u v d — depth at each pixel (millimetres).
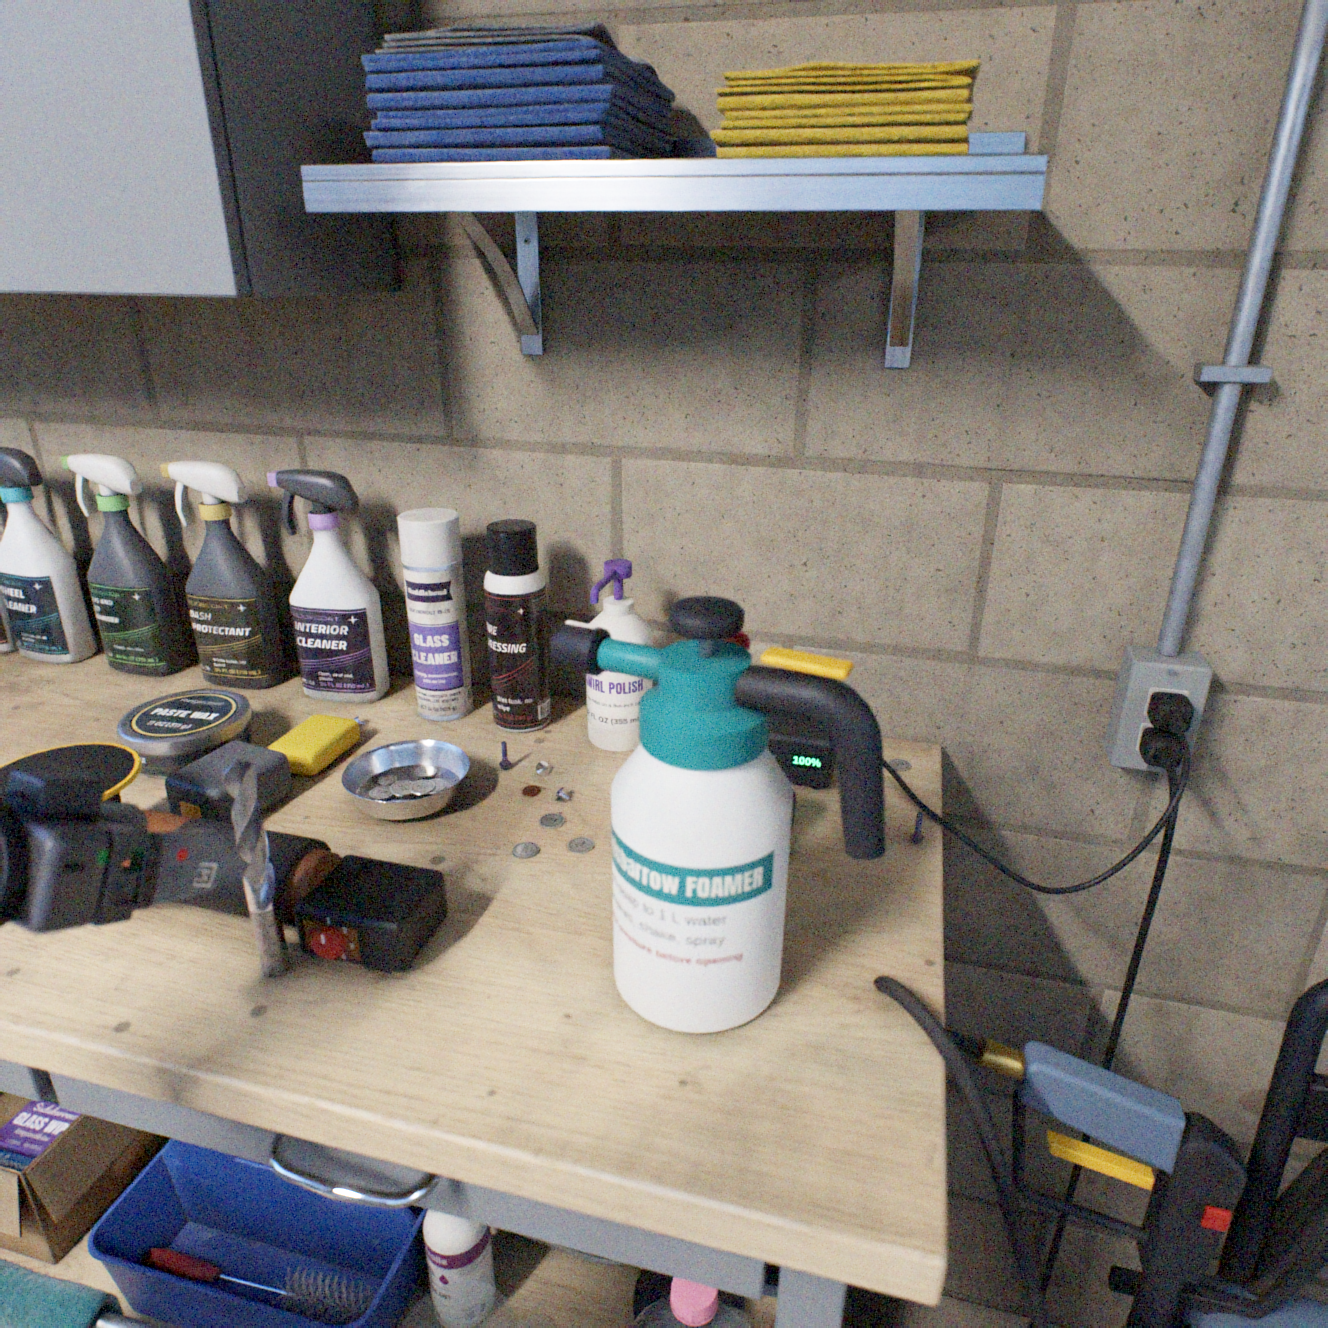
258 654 1114
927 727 1028
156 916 742
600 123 689
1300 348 805
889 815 887
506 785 933
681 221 900
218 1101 605
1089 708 973
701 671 566
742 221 886
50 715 1067
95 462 1082
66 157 756
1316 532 855
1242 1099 1098
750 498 984
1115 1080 713
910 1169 539
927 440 914
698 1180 532
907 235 747
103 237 775
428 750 949
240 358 1082
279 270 806
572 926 735
